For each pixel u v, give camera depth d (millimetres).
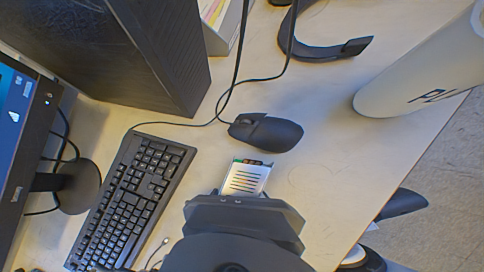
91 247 255
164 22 108
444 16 150
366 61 169
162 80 149
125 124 277
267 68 201
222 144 218
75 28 116
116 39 113
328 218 176
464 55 91
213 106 224
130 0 84
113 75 172
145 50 115
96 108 302
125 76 165
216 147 221
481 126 612
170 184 222
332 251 174
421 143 153
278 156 195
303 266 50
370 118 166
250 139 187
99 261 251
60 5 99
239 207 114
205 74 194
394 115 151
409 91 122
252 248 52
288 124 162
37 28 131
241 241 56
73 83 242
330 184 176
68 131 322
